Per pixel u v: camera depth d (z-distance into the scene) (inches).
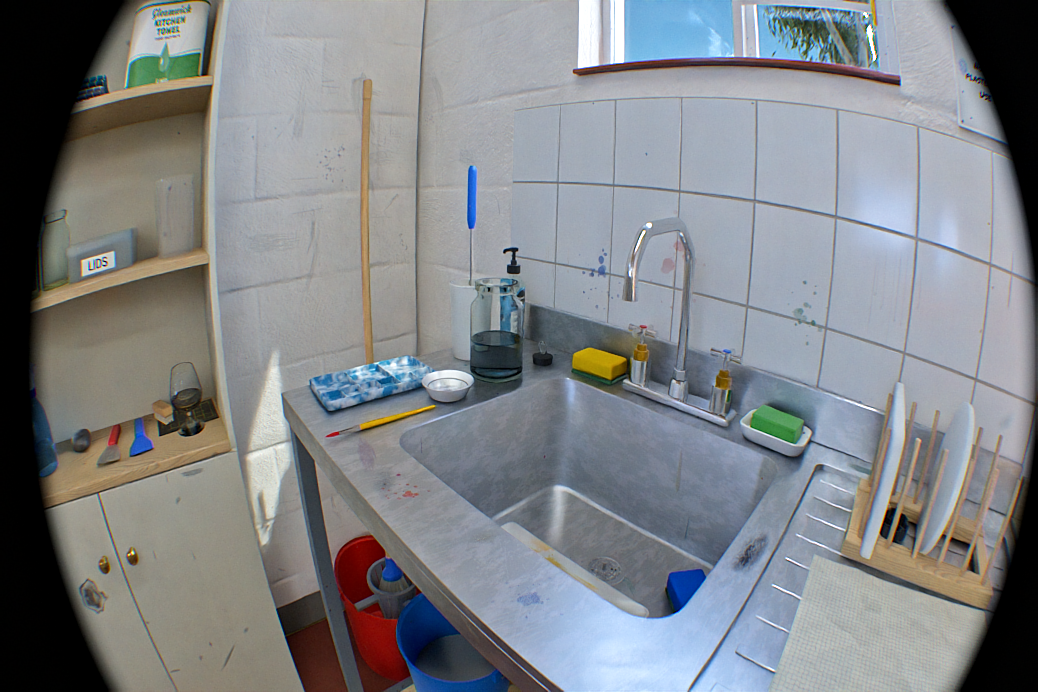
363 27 45.64
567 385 36.05
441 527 19.32
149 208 32.06
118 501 25.34
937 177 18.02
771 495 21.55
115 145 27.12
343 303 52.47
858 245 23.17
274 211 43.82
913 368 21.30
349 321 53.51
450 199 52.08
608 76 34.88
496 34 42.92
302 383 50.24
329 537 55.96
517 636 14.23
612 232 36.94
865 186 22.06
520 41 40.78
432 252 56.09
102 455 26.22
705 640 13.74
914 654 10.70
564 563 29.02
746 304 29.88
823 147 23.66
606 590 26.73
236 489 34.63
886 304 22.29
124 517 25.83
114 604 24.44
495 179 46.36
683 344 30.75
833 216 24.21
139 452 28.40
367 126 44.88
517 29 40.69
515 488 35.30
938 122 17.25
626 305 37.13
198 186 35.90
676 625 14.52
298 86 42.11
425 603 41.59
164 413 33.46
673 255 33.35
